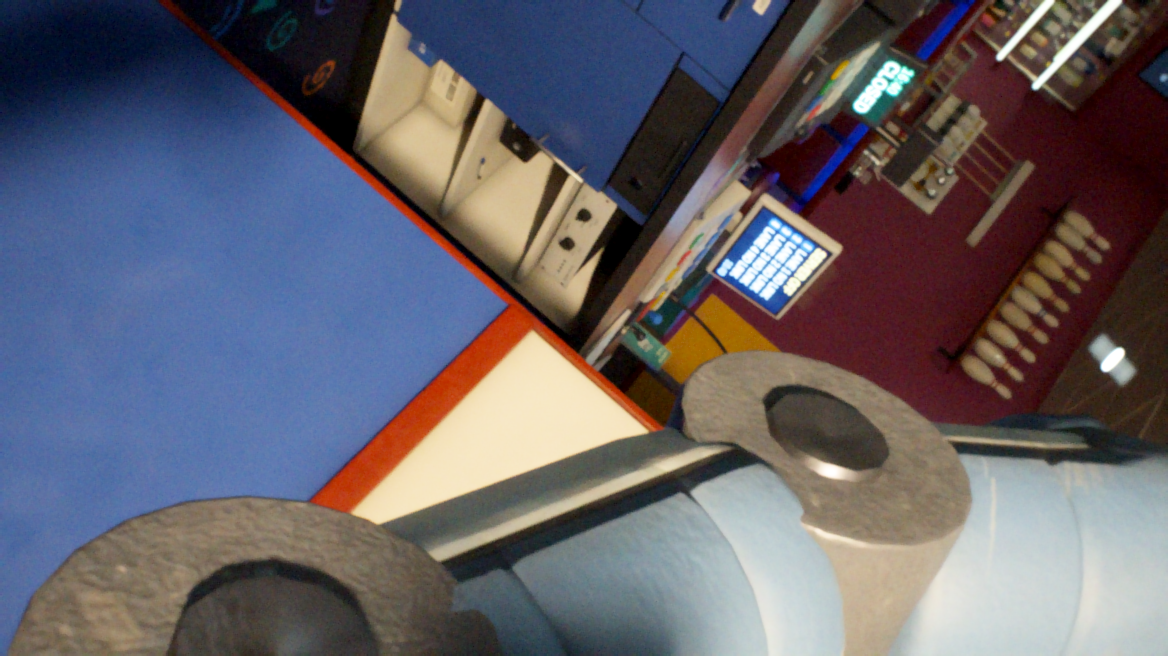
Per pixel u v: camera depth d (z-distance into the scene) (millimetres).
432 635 52
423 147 3658
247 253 1581
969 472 74
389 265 1632
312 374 1536
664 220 2956
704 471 66
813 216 8723
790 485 68
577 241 3397
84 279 1505
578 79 2876
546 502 62
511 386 1614
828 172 8439
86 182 1561
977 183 9271
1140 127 9684
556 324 3527
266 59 3021
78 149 1577
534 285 3562
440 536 58
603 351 4068
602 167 3003
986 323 8516
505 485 64
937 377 8420
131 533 52
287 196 1633
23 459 1395
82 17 1662
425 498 1515
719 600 61
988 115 9656
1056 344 8846
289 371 1529
